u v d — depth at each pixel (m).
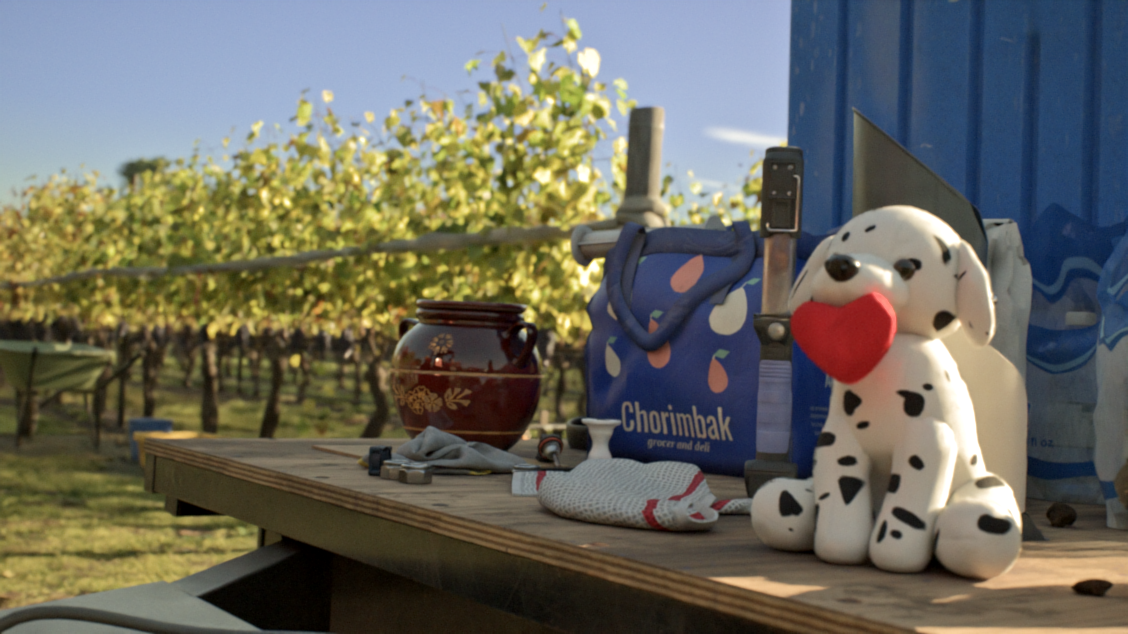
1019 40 1.785
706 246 1.707
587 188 5.399
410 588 1.611
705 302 1.657
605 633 0.946
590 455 1.620
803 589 0.827
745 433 1.591
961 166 1.855
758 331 1.322
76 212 12.103
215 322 15.838
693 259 1.708
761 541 1.041
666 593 0.887
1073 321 1.510
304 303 7.304
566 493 1.137
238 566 1.320
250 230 8.048
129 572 4.048
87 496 5.922
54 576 3.941
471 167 6.199
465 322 1.710
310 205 7.207
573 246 1.861
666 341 1.683
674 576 0.881
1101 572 0.956
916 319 0.937
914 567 0.905
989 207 1.813
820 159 2.080
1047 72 1.747
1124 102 1.653
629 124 4.971
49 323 11.420
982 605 0.798
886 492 0.977
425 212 6.436
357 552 1.275
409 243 6.003
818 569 0.911
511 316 1.734
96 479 6.608
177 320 17.025
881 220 0.953
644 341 1.718
